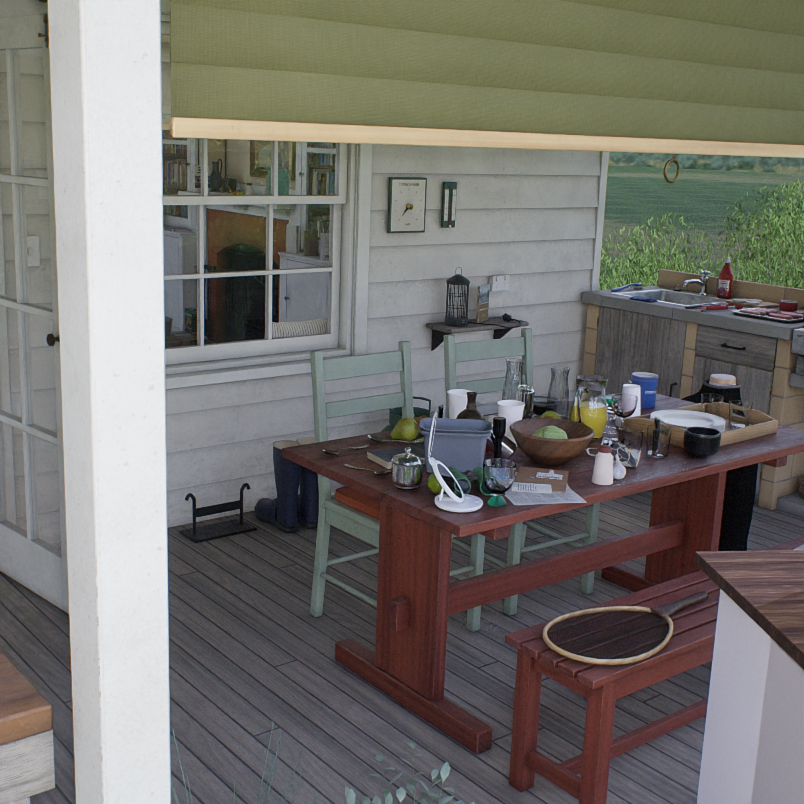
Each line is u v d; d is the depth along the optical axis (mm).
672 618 3033
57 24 1287
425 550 3244
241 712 3342
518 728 2960
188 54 1436
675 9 1986
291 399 5148
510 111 1799
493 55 1751
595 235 6167
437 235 5471
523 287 5917
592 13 1863
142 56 1288
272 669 3616
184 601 4111
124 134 1294
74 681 1495
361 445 3531
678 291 6329
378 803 2335
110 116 1279
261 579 4339
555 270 6027
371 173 5130
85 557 1411
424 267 5464
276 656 3707
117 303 1332
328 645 3801
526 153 5734
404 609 3327
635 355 5955
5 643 3726
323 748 3163
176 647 3744
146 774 1496
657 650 2801
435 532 3197
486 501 3030
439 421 3328
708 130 2117
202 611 4031
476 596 3510
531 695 2925
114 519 1388
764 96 2200
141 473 1398
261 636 3850
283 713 3345
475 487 3148
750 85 2166
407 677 3388
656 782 3057
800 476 5510
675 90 2034
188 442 4842
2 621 3889
